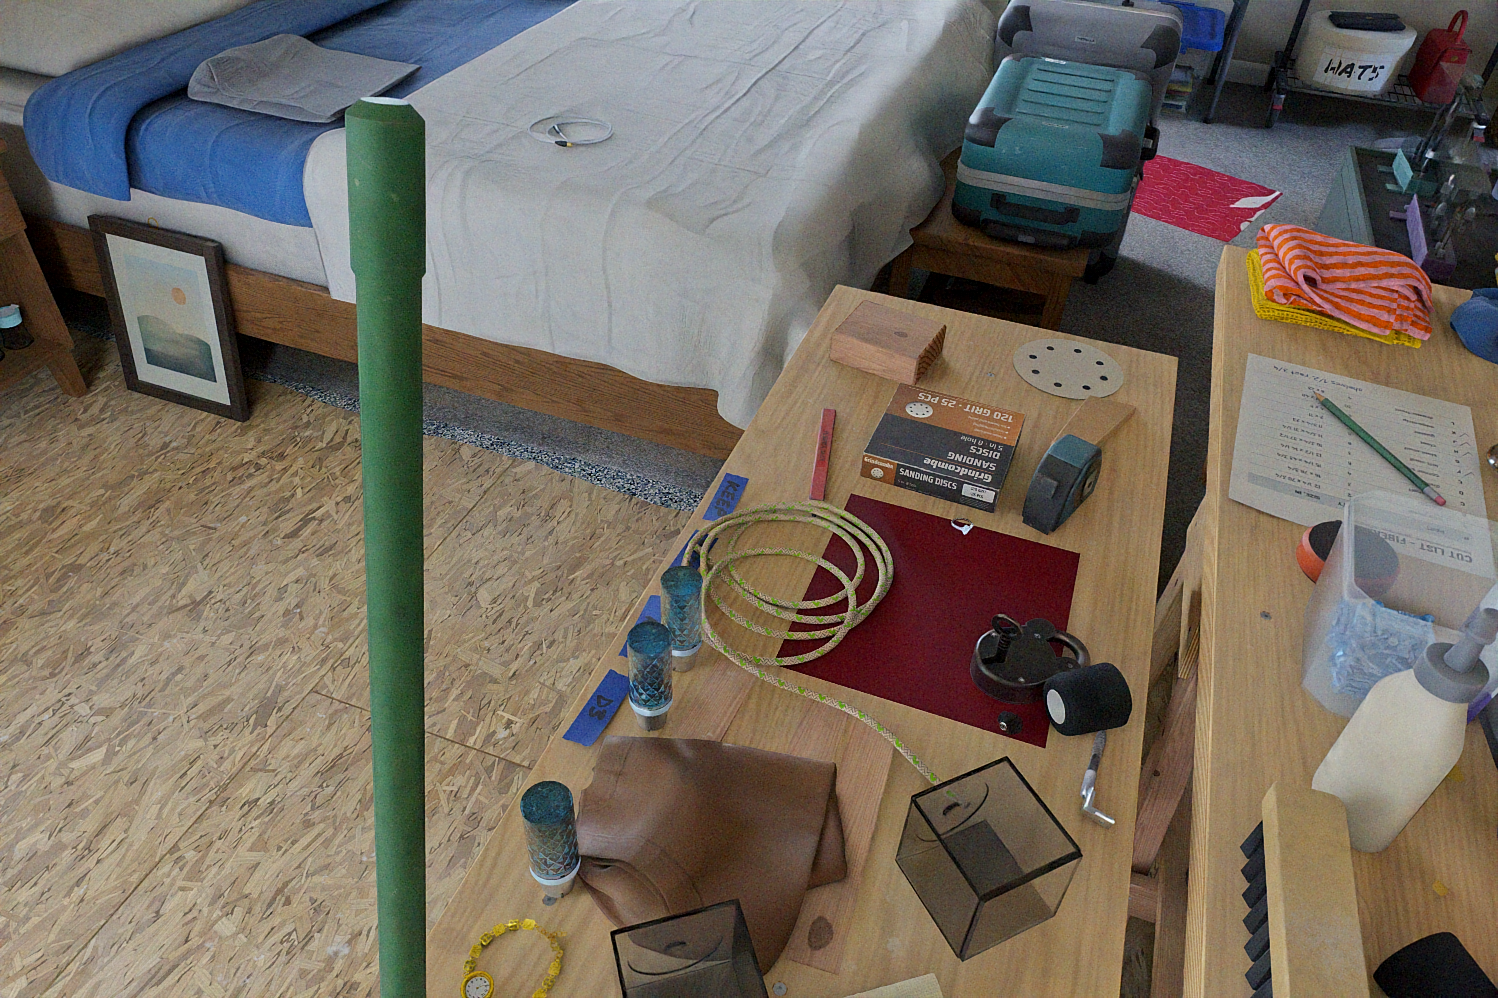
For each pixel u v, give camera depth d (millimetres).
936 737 798
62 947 1448
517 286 1855
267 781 1661
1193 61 4456
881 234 2061
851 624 875
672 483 2261
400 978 525
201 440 2310
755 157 1942
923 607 902
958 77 2528
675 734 786
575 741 777
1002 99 2180
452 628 1923
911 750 788
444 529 2124
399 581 424
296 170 1911
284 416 2389
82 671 1812
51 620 1897
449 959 653
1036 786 768
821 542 960
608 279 1765
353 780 1669
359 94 2096
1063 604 912
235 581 1990
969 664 855
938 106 2386
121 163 2002
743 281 1673
